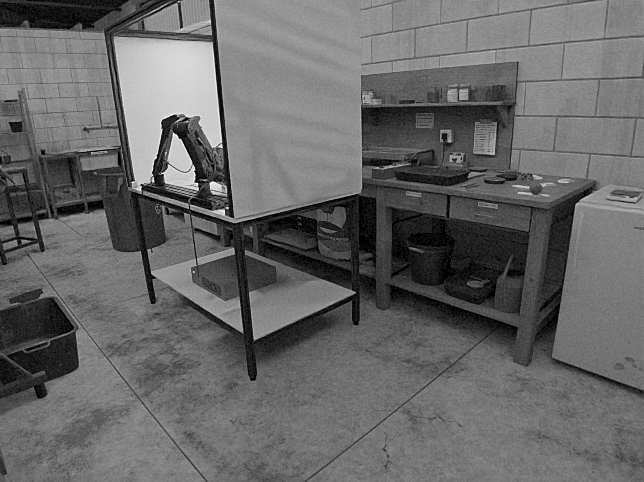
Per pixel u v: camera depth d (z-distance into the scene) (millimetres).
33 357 2017
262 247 3716
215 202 1967
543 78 2365
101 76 6059
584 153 2307
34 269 3717
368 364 2179
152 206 4108
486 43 2553
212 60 2945
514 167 2615
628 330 1791
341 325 2581
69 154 5508
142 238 2821
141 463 1588
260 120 1789
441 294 2462
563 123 2346
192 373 2152
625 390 1870
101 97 6120
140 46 2595
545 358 2152
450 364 2147
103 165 5884
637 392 1850
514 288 2166
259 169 1836
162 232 4297
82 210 6037
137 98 2650
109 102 6210
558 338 2034
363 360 2215
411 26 2900
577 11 2155
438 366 2135
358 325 2573
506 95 2521
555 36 2264
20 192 5292
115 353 2351
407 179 2405
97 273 3570
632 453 1521
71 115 5894
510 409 1803
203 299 2470
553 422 1711
